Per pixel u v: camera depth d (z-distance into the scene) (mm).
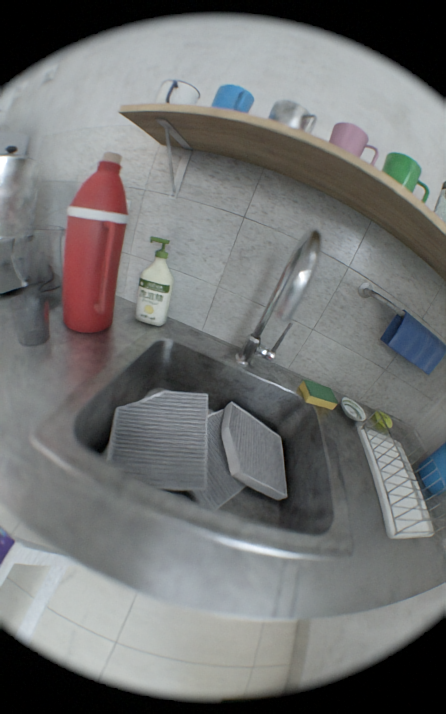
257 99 276
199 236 498
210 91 279
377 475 359
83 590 418
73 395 290
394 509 285
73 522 159
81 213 278
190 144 351
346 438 442
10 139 271
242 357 545
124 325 512
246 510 390
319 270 470
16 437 198
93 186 266
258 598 145
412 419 597
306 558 197
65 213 525
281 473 454
